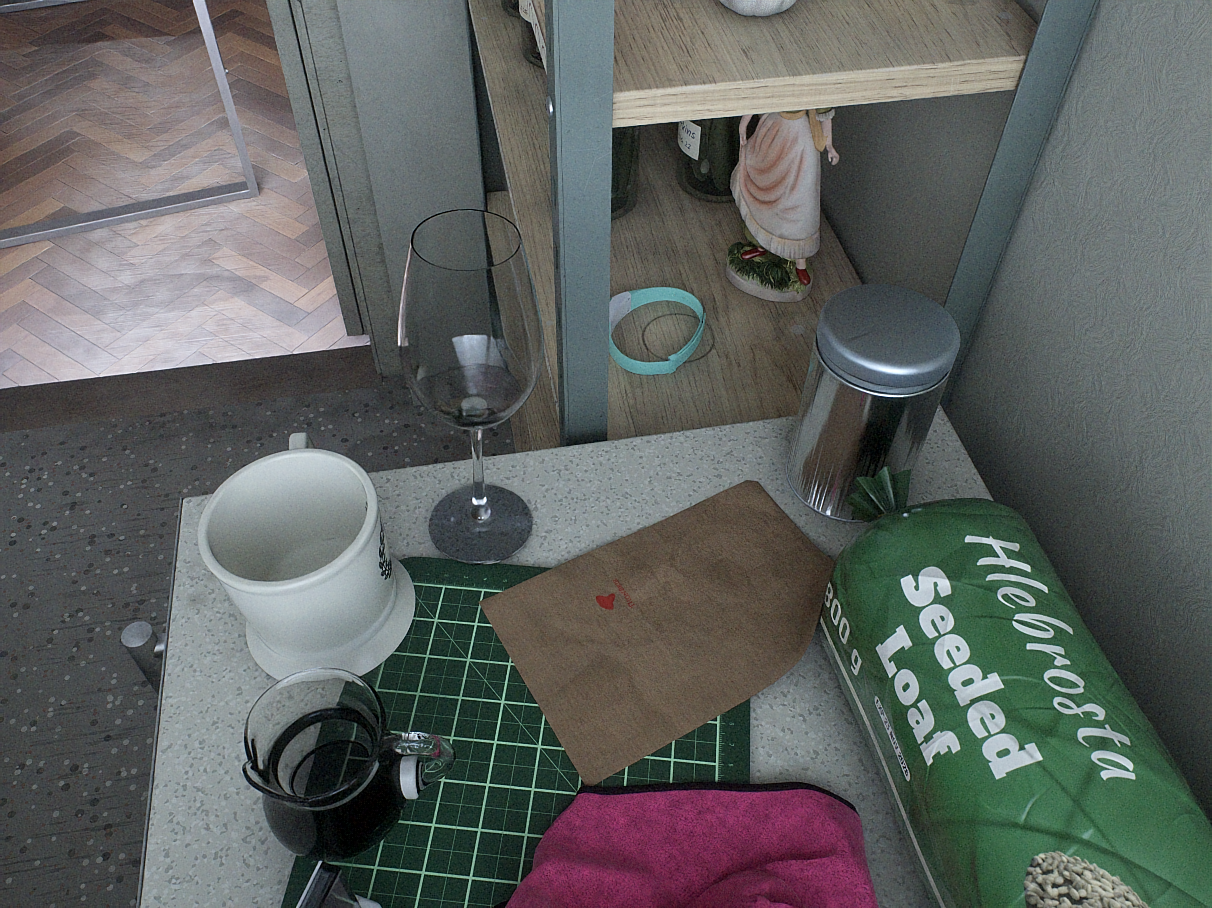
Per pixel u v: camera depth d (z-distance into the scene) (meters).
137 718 1.515
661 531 0.690
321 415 1.921
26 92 2.668
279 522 0.632
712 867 0.538
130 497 1.788
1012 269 0.708
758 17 0.628
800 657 0.614
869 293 0.640
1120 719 0.471
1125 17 0.562
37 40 2.849
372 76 1.442
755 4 0.614
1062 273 0.651
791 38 0.611
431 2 1.380
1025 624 0.503
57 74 2.729
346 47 1.404
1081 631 0.509
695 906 0.521
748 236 0.905
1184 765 0.598
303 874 0.538
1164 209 0.552
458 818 0.558
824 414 0.644
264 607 0.555
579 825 0.547
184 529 0.690
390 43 1.412
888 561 0.538
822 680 0.620
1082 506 0.664
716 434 0.751
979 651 0.495
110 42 2.845
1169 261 0.554
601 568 0.666
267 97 2.662
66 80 2.709
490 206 1.570
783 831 0.551
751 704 0.609
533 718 0.597
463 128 1.528
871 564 0.544
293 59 1.604
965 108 0.741
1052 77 0.607
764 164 0.845
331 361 2.002
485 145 1.537
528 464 0.731
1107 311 0.612
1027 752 0.461
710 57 0.595
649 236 0.987
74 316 2.097
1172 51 0.531
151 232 2.283
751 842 0.549
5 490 1.796
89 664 1.573
